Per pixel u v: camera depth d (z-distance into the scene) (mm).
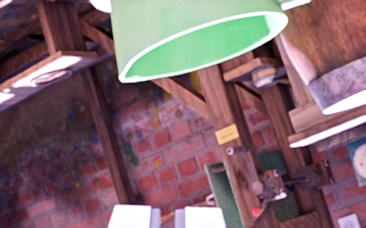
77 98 4470
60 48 3269
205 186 4060
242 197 3120
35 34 3652
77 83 4466
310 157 3507
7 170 4777
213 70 3168
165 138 4175
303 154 3467
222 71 3183
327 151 3712
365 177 3188
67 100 4508
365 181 3190
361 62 630
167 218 3687
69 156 4515
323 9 634
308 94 3021
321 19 636
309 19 644
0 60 3856
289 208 3422
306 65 664
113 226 164
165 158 4183
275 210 3331
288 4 586
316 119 2977
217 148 4019
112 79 4341
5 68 3800
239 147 2978
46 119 4596
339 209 3689
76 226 4513
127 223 166
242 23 653
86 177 4460
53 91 4561
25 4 3266
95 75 4281
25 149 4692
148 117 4227
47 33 3262
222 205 3208
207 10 553
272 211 3126
